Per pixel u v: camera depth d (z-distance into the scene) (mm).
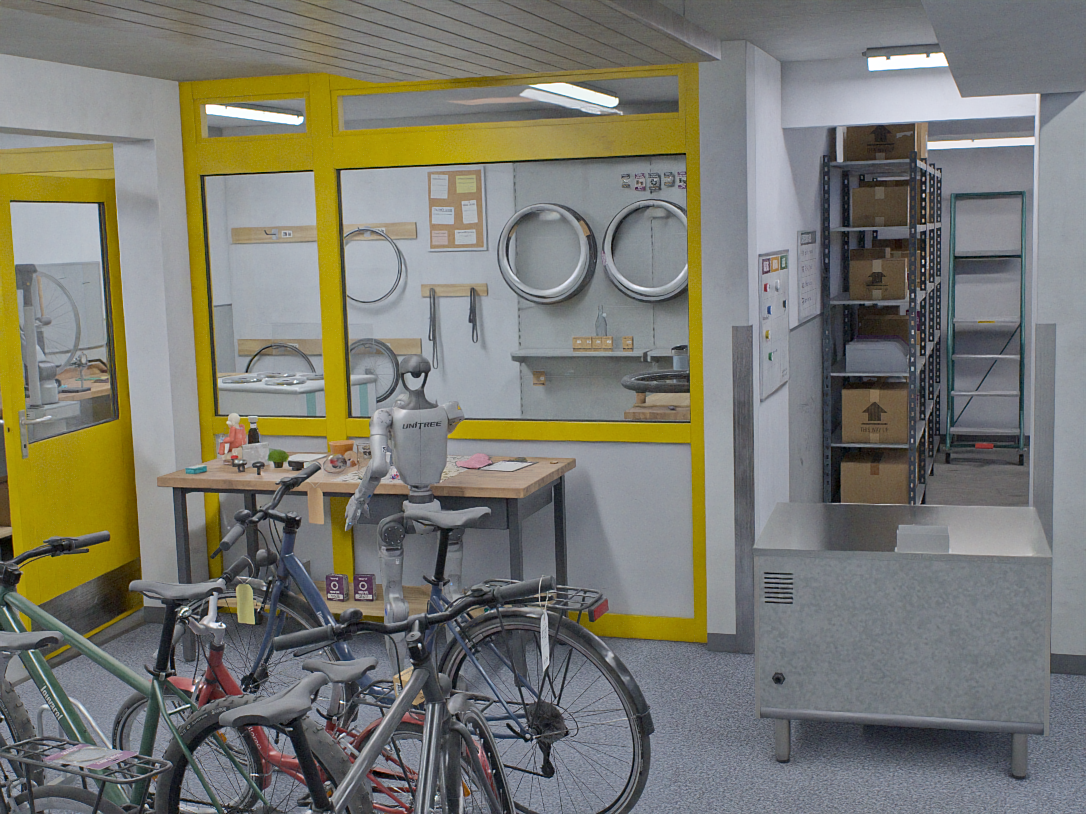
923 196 8824
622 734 4993
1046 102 5251
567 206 10074
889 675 4523
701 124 5652
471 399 10531
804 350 7263
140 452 6519
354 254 10668
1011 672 4423
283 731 3317
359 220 10619
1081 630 5459
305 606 4472
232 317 11052
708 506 5849
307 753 2486
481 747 3459
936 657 4477
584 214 10044
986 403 10946
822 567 4534
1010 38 3553
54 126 5621
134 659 6057
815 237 7509
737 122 5608
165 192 6366
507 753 4846
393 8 3099
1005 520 4879
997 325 10846
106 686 5703
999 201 10724
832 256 8377
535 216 10157
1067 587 5454
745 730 4996
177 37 3448
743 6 4697
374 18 3236
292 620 6593
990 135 9610
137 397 6485
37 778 3782
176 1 2921
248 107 8901
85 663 6021
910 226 7692
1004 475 9691
